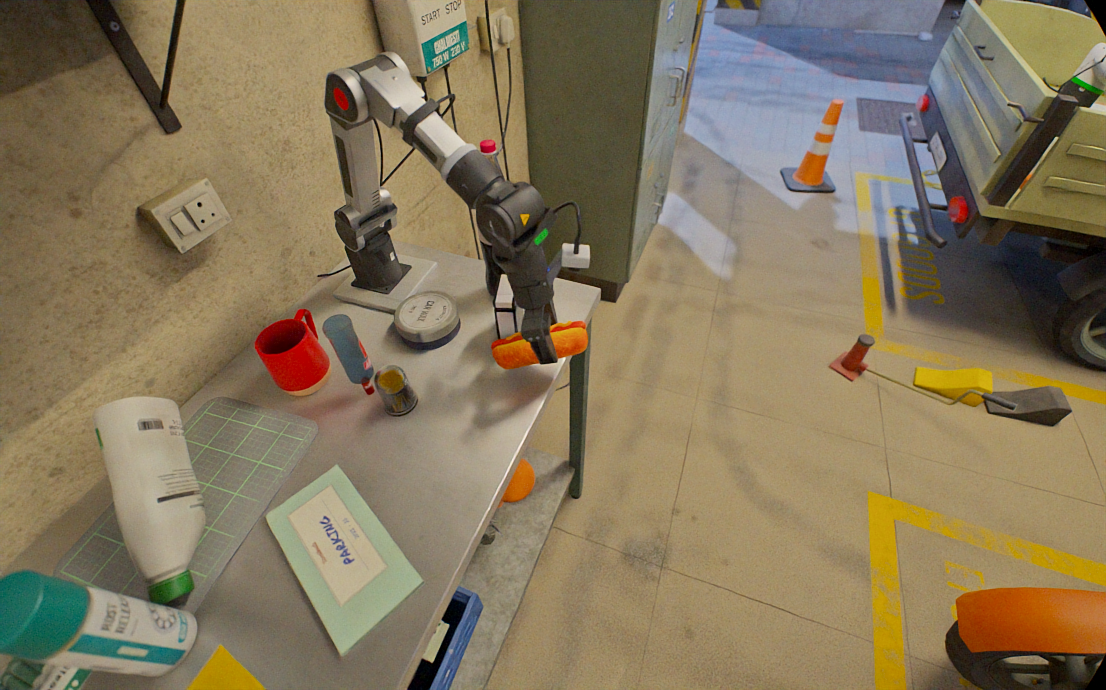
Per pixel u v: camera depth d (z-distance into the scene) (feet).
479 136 4.639
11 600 1.206
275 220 2.766
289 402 2.455
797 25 16.396
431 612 1.747
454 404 2.399
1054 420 5.144
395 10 2.940
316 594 1.779
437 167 1.922
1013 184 4.633
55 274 1.881
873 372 5.668
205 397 2.504
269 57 2.466
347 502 2.029
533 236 1.945
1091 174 4.254
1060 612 2.779
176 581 1.726
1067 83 4.667
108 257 2.036
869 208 8.359
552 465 4.483
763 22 16.722
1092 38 6.369
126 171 2.014
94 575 1.881
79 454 2.128
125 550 1.946
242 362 2.667
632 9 4.284
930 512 4.637
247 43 2.342
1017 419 5.299
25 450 1.935
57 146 1.782
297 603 1.787
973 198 5.176
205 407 2.445
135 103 1.978
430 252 3.302
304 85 2.703
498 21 4.153
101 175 1.936
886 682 3.730
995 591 3.132
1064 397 5.094
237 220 2.546
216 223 2.319
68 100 1.775
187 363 2.494
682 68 5.642
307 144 2.830
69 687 1.619
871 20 15.520
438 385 2.488
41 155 1.746
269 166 2.637
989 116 5.160
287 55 2.556
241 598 1.808
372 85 1.831
